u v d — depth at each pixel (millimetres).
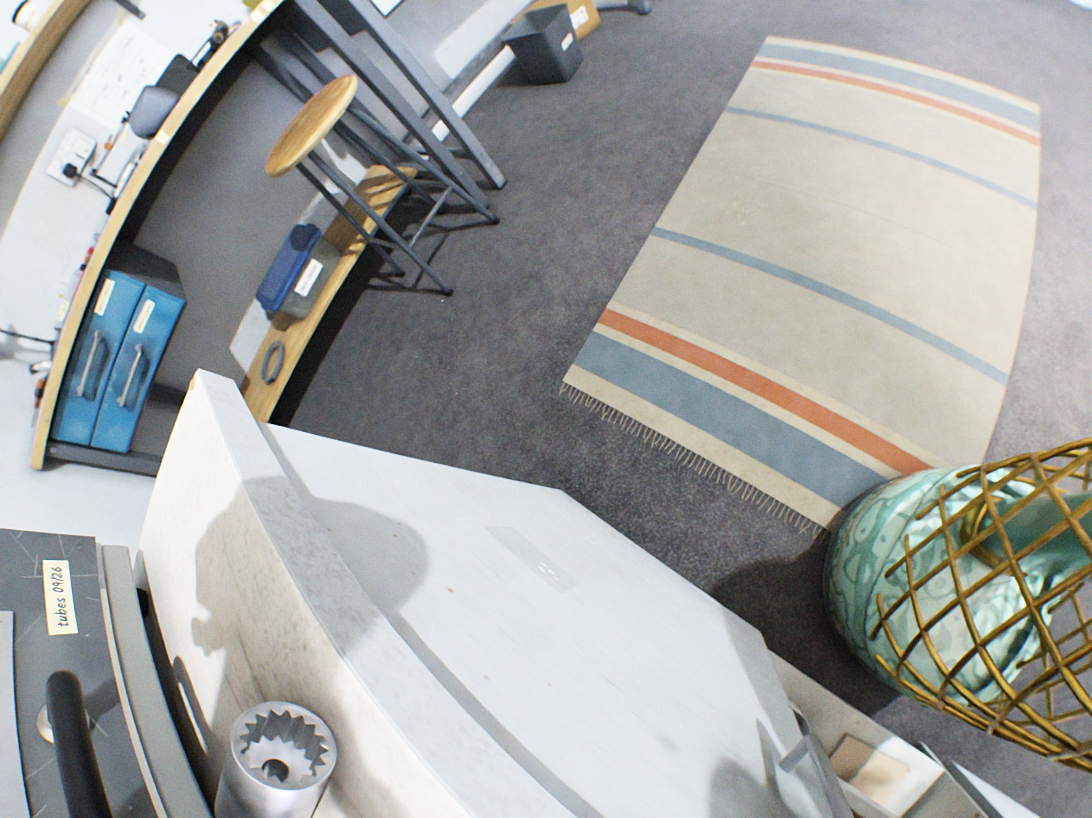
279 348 1235
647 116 1043
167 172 804
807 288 744
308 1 525
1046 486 215
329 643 105
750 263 814
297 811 74
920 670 386
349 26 725
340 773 93
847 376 676
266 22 609
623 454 862
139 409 714
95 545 159
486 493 459
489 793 82
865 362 662
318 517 202
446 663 157
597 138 1108
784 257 779
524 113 1301
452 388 1119
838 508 638
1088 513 189
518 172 1222
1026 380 486
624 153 1047
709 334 827
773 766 191
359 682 98
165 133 484
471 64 1304
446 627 182
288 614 116
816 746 176
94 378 601
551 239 1086
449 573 236
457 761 88
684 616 434
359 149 1217
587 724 164
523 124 1284
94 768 63
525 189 1185
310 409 1428
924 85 645
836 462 657
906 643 407
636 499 827
